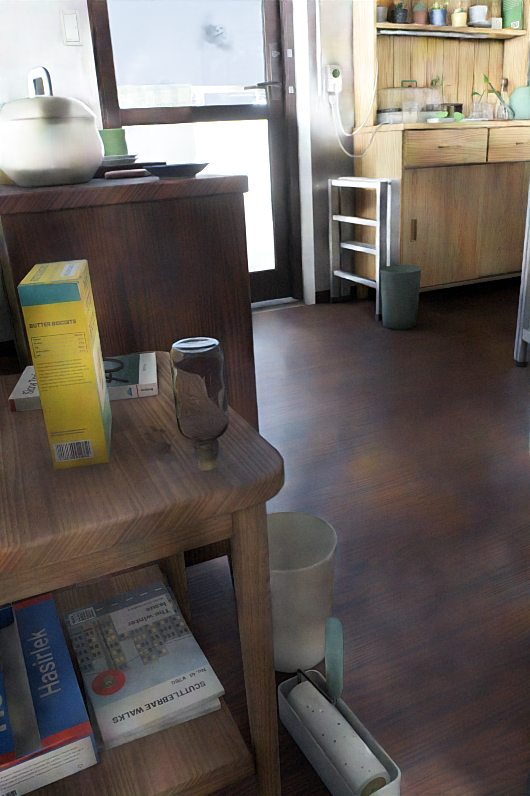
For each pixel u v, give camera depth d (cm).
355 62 271.2
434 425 169.8
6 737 56.6
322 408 184.8
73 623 75.2
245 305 90.6
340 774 72.0
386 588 109.0
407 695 87.3
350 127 283.3
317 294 303.6
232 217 85.5
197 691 64.8
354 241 294.0
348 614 103.5
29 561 40.9
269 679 57.0
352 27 268.2
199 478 47.5
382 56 276.1
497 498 133.9
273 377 211.7
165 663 68.6
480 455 152.4
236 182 83.3
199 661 68.7
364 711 85.3
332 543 92.2
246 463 49.3
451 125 258.0
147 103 397.2
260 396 196.3
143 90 394.3
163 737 61.2
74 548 42.0
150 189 79.0
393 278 248.4
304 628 88.8
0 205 72.4
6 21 215.5
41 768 55.9
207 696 64.1
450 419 172.8
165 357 75.9
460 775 75.4
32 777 55.7
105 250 79.9
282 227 302.7
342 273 291.6
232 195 84.5
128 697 64.4
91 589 83.3
